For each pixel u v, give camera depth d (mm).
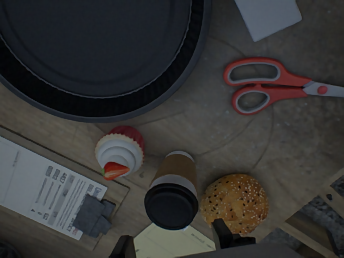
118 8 406
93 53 437
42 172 538
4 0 420
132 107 440
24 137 516
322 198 1399
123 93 459
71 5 412
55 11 418
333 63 405
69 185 544
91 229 574
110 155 443
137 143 453
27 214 588
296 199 506
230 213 471
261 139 466
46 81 467
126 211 562
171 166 442
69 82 462
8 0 419
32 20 427
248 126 460
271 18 301
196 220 551
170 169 434
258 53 412
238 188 464
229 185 471
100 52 435
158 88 432
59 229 595
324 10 380
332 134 448
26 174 545
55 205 569
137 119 477
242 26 400
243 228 482
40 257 648
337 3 375
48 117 496
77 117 451
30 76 461
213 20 401
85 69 449
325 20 384
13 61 453
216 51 418
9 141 518
